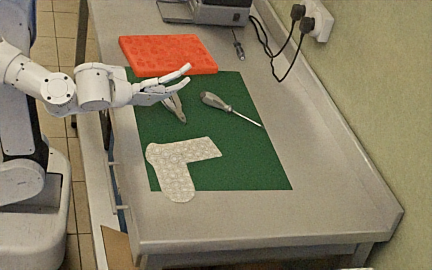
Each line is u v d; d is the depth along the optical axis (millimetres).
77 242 2459
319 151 1676
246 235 1381
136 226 1342
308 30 1799
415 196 1422
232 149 1610
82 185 2711
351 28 1687
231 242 1373
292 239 1418
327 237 1444
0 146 2041
